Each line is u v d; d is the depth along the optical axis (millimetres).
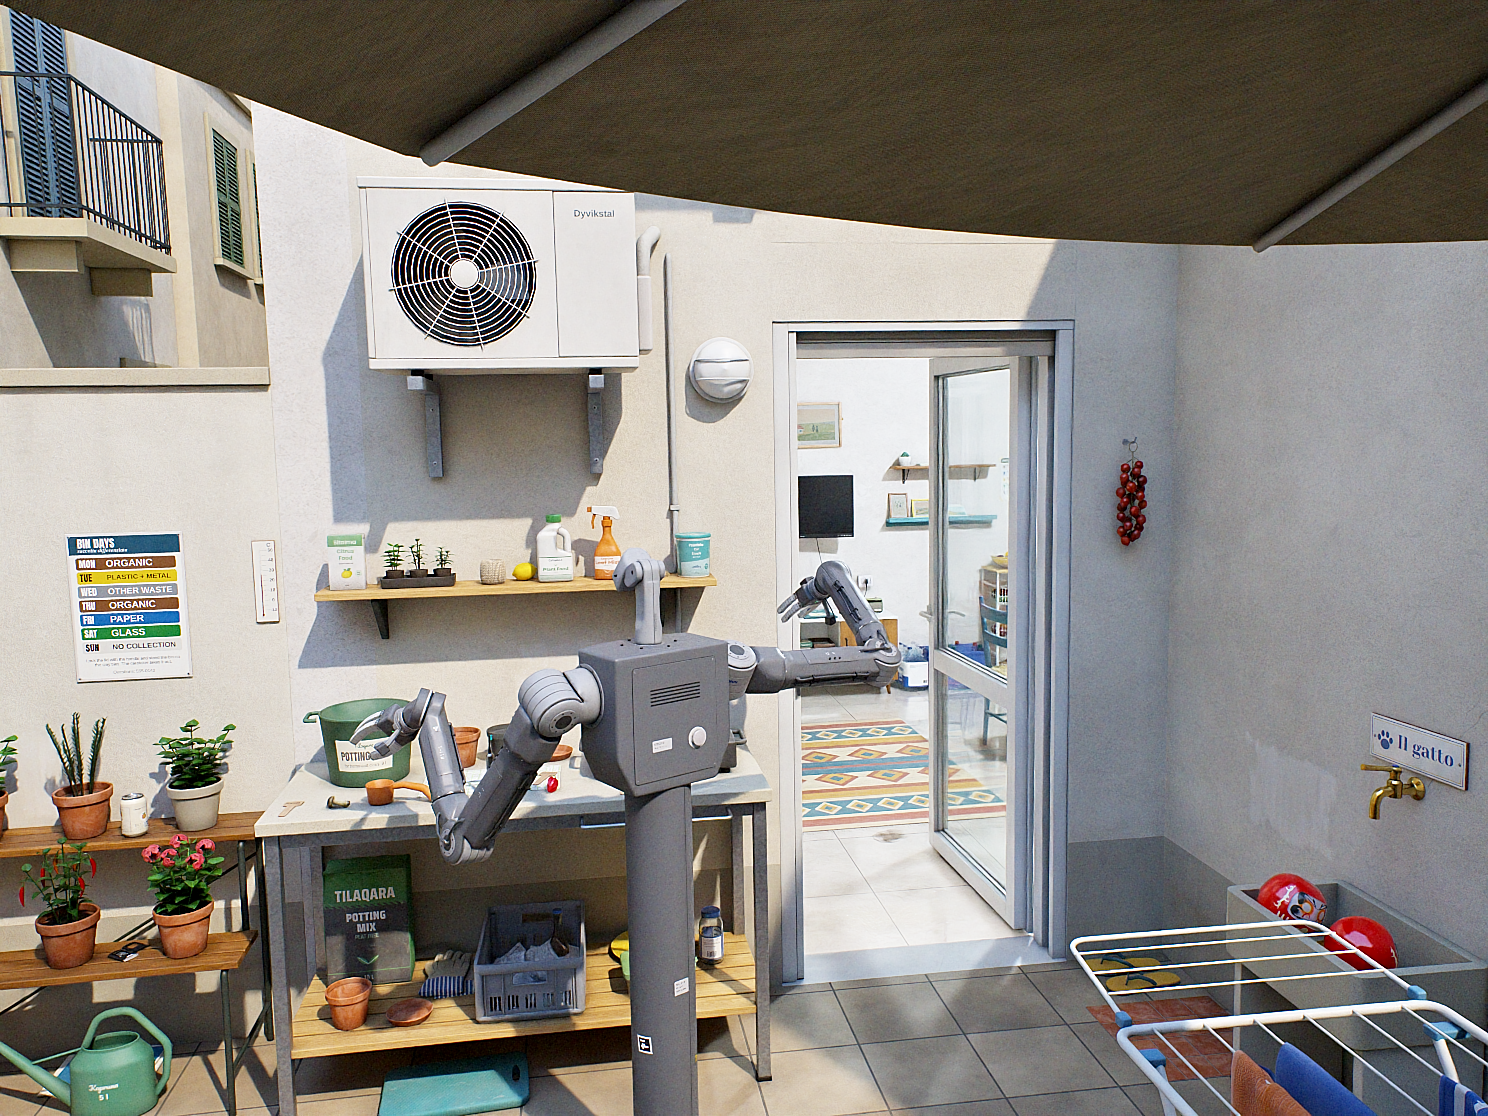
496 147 668
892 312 3538
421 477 3380
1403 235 1022
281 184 3237
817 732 6820
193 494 3291
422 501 3388
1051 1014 3518
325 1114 3077
